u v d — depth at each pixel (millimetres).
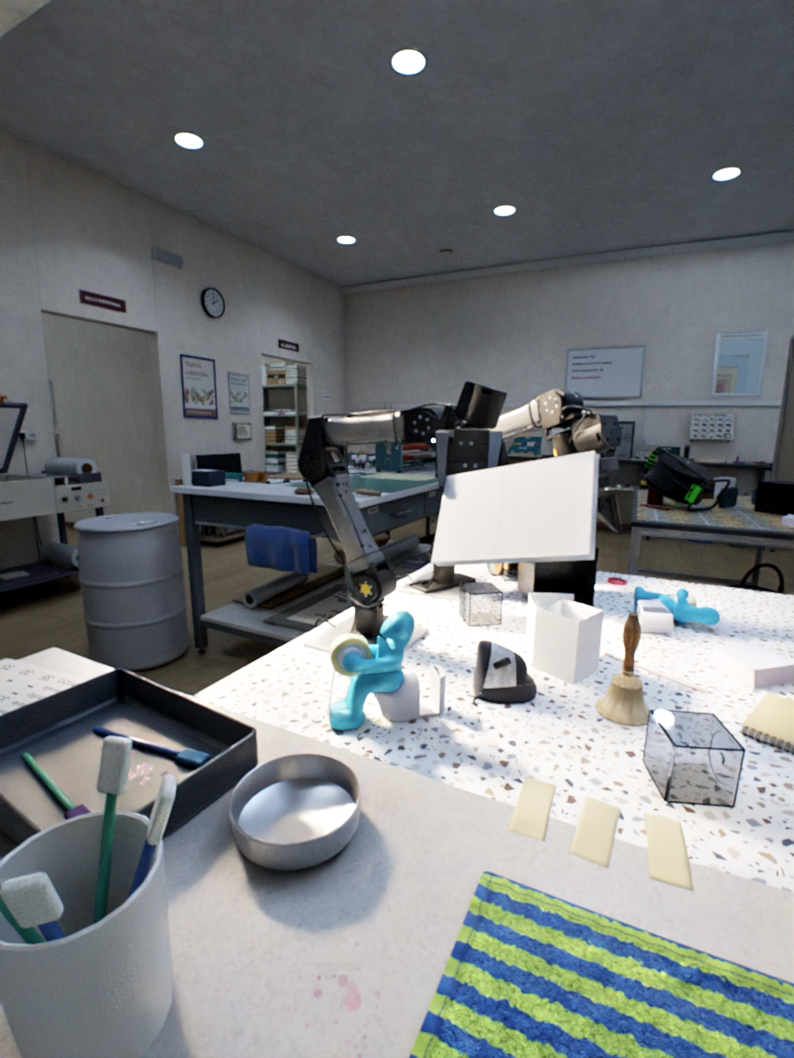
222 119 3287
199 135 3469
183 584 2568
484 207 4616
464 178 4081
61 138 3460
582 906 282
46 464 3646
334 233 5275
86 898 241
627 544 5334
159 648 2418
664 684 830
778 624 1096
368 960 252
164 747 409
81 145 3558
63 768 388
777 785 584
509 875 303
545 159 3761
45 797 356
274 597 2819
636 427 5913
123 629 2317
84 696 463
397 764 626
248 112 3215
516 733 693
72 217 3825
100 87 2934
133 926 195
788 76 2746
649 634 1041
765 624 1096
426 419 820
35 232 3602
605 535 5800
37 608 3238
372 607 966
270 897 287
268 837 327
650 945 254
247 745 385
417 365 7014
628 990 233
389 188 4270
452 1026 218
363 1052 211
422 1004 231
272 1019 223
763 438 5362
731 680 843
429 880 300
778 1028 214
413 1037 217
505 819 349
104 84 2909
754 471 5453
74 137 3453
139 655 2365
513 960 248
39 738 425
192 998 231
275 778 373
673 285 5488
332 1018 224
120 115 3217
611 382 5939
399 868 308
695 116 3166
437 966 249
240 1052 210
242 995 233
